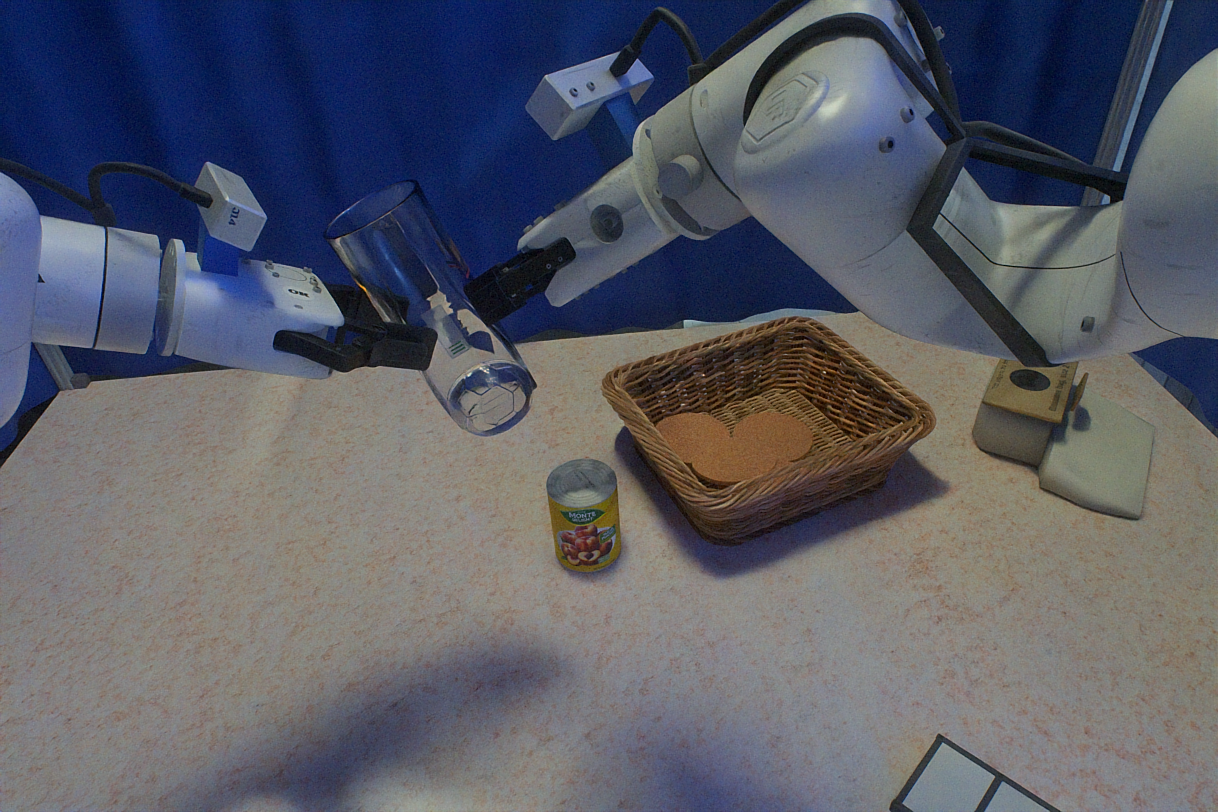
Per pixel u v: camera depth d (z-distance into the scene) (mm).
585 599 876
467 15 1012
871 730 739
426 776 728
